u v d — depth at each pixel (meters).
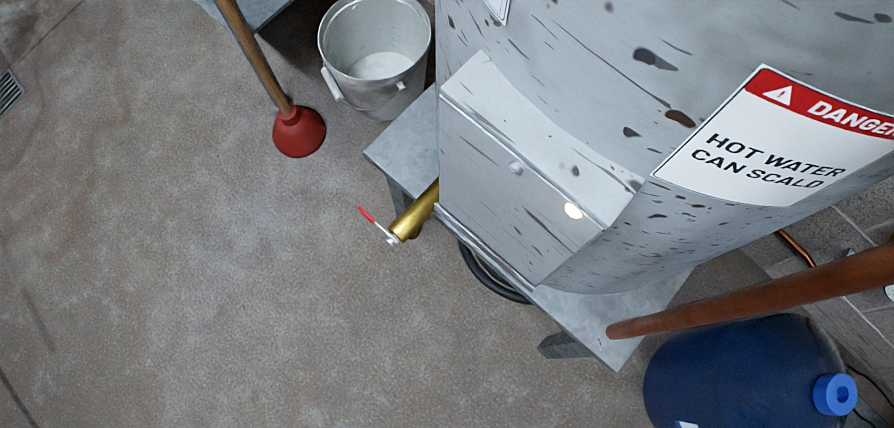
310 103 1.301
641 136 0.279
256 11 1.019
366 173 1.246
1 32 1.402
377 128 1.280
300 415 1.084
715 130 0.239
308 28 1.369
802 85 0.184
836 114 0.191
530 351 1.125
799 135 0.215
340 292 1.164
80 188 1.239
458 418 1.084
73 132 1.287
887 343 0.964
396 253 1.190
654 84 0.235
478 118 0.329
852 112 0.186
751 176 0.265
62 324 1.134
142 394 1.090
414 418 1.084
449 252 1.190
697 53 0.202
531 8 0.259
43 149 1.273
